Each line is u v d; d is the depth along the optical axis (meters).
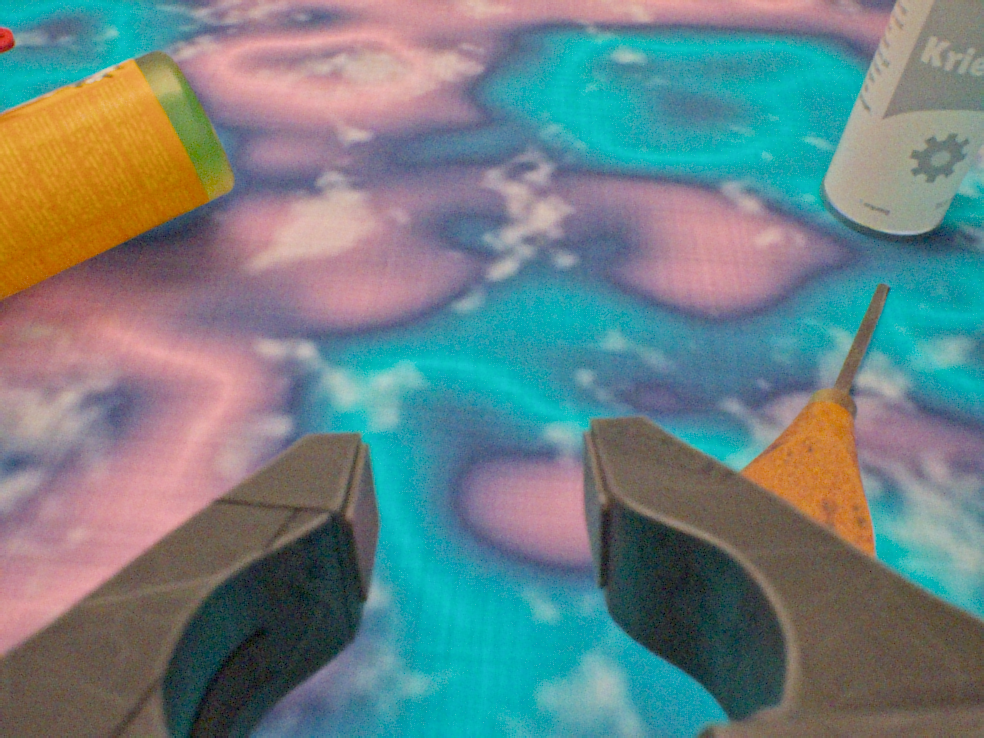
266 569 0.095
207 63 0.422
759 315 0.311
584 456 0.120
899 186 0.326
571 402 0.279
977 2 0.272
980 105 0.297
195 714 0.084
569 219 0.346
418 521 0.246
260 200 0.347
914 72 0.297
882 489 0.260
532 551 0.241
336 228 0.336
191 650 0.084
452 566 0.236
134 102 0.268
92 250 0.284
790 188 0.367
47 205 0.263
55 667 0.078
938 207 0.335
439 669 0.216
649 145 0.386
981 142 0.315
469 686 0.214
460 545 0.241
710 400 0.282
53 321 0.295
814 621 0.078
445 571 0.235
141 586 0.089
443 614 0.227
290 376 0.282
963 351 0.302
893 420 0.279
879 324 0.310
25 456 0.256
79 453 0.258
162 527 0.241
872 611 0.079
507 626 0.225
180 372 0.282
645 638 0.105
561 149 0.381
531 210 0.349
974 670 0.071
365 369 0.286
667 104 0.411
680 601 0.098
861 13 0.490
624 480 0.104
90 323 0.295
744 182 0.369
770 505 0.097
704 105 0.412
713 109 0.410
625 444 0.113
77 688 0.075
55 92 0.273
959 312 0.317
